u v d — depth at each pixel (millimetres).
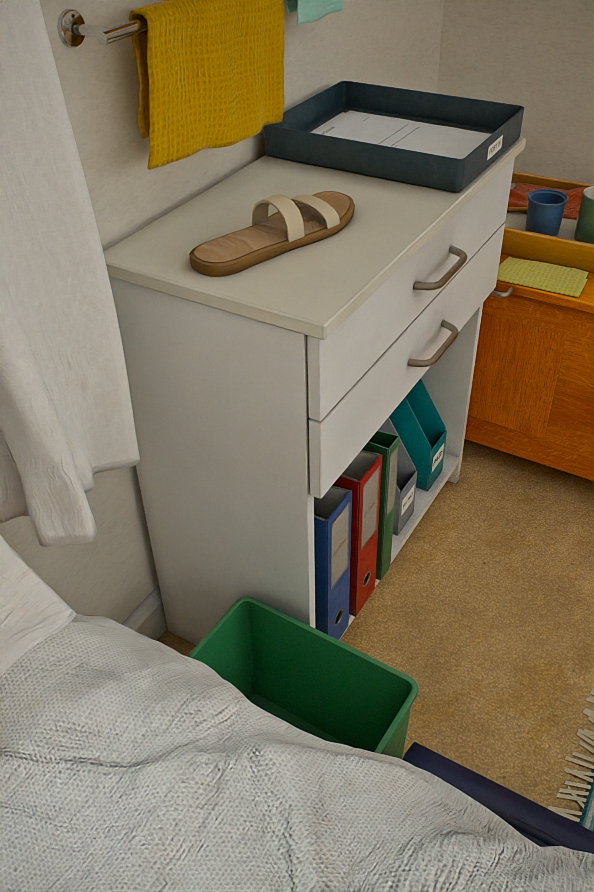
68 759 667
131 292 1044
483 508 1755
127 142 1059
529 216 1624
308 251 1036
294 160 1273
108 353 947
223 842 620
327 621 1319
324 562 1234
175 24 950
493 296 1603
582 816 1232
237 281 979
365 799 661
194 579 1367
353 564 1359
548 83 1742
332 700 1287
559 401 1659
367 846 618
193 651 1197
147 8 921
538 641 1485
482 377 1722
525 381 1673
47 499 915
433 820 665
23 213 816
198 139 1047
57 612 801
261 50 1109
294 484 1090
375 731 1265
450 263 1240
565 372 1614
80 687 722
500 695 1401
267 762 674
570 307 1520
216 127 1065
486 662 1453
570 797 1257
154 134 986
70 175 807
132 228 1120
